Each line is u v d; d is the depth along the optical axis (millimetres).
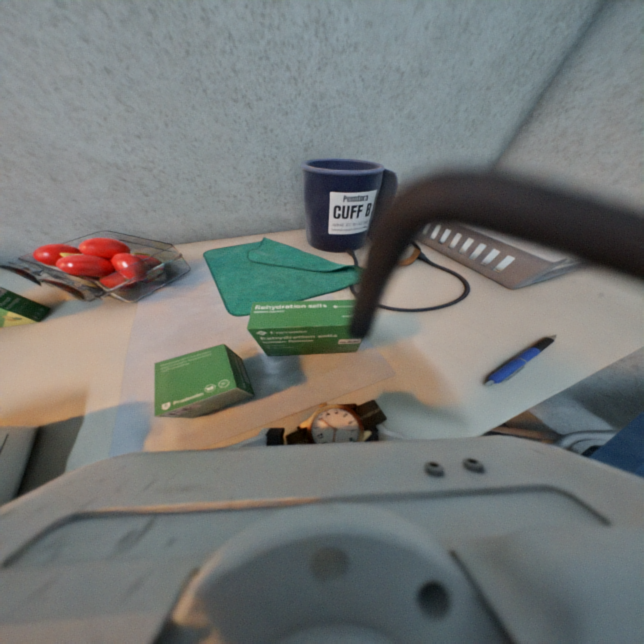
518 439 90
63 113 213
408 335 230
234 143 280
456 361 208
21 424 156
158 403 129
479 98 338
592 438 406
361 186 265
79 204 278
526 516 51
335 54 243
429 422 165
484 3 250
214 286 283
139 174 274
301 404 171
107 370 190
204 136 264
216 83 231
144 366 192
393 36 247
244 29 208
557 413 571
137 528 51
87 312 242
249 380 184
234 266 316
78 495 61
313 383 185
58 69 192
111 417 161
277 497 58
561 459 72
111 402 169
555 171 393
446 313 258
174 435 153
